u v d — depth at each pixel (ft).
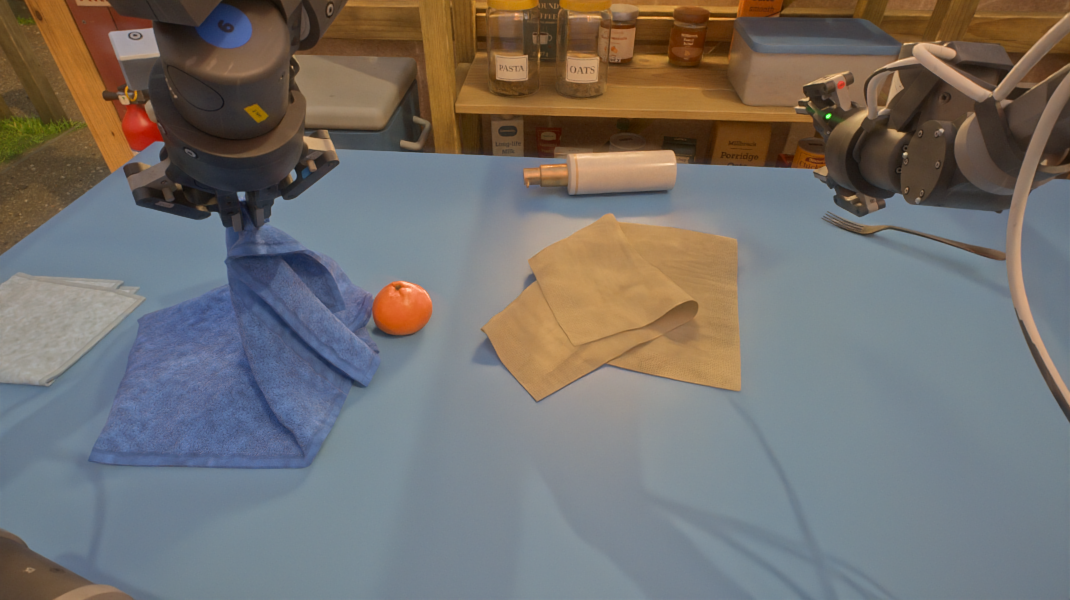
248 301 1.587
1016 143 1.071
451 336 1.991
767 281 2.228
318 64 3.990
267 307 1.611
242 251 1.472
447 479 1.565
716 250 2.309
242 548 1.418
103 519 1.476
